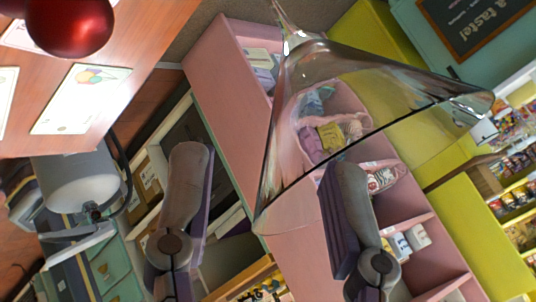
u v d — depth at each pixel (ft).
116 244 8.448
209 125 6.764
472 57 6.552
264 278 6.376
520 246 18.475
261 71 6.586
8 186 6.954
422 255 7.069
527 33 6.095
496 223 6.515
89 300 6.394
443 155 6.919
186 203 0.444
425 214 6.750
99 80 1.406
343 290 0.471
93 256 9.033
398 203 7.268
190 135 7.086
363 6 7.609
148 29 1.321
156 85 7.152
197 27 6.411
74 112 1.486
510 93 5.754
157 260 0.397
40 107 1.399
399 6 7.194
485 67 6.450
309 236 5.581
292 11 7.100
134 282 8.157
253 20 6.851
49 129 1.503
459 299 6.566
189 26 6.317
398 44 7.339
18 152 1.545
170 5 1.279
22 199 6.661
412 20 7.075
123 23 1.257
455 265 6.757
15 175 6.853
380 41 7.455
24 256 10.554
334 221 0.487
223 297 6.781
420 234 6.757
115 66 1.394
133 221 8.457
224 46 6.303
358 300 0.426
